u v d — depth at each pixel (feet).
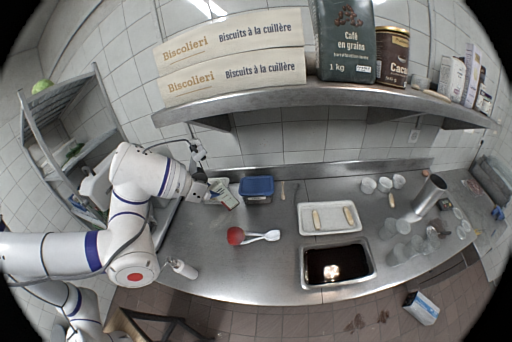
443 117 1.305
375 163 2.161
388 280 0.991
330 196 2.154
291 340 2.148
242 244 1.798
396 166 2.126
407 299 1.833
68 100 1.598
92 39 1.040
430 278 1.371
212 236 1.942
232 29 0.620
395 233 1.384
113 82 1.638
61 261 0.291
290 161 2.399
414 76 0.990
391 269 1.070
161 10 1.029
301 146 2.202
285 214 2.063
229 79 0.812
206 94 0.877
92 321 0.609
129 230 0.668
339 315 2.376
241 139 2.231
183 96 0.886
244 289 1.337
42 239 0.249
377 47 0.683
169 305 3.058
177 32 1.271
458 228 0.876
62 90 1.047
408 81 1.203
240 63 0.746
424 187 1.310
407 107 0.642
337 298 1.061
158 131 2.240
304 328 2.347
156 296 3.255
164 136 2.298
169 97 0.888
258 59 0.725
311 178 2.522
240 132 2.158
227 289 1.350
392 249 1.245
